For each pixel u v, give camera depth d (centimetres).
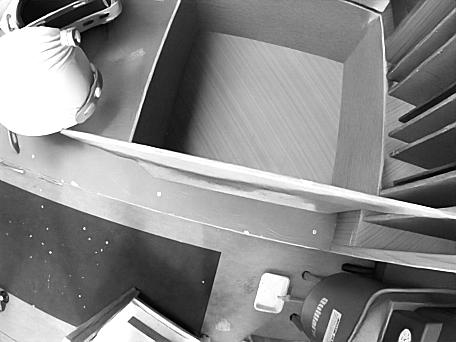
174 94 53.7
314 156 55.5
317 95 57.7
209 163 19.7
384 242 50.6
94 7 54.4
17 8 37.1
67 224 137.3
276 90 57.5
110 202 140.8
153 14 60.1
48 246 134.7
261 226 53.2
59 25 54.0
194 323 132.2
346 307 82.3
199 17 55.0
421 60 46.4
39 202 138.4
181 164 24.6
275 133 55.9
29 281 130.2
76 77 41.2
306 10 46.5
